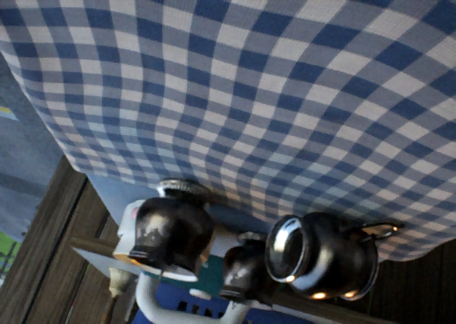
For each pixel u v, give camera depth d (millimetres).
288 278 360
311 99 246
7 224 7240
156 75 266
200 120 304
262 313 1058
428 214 349
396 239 421
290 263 387
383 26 186
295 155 315
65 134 389
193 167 389
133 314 1409
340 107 246
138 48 245
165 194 427
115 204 585
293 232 395
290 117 269
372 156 288
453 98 215
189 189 414
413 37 187
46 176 3851
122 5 217
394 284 1535
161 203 399
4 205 5705
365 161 297
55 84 307
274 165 340
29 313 1399
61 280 1430
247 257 504
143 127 338
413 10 174
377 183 322
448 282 1557
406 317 1490
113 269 1118
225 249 664
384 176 309
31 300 1395
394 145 269
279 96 252
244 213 476
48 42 264
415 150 268
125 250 496
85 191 1564
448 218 343
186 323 731
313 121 265
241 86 253
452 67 196
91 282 1437
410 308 1505
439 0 166
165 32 226
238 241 550
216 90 264
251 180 381
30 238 1476
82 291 1422
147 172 433
